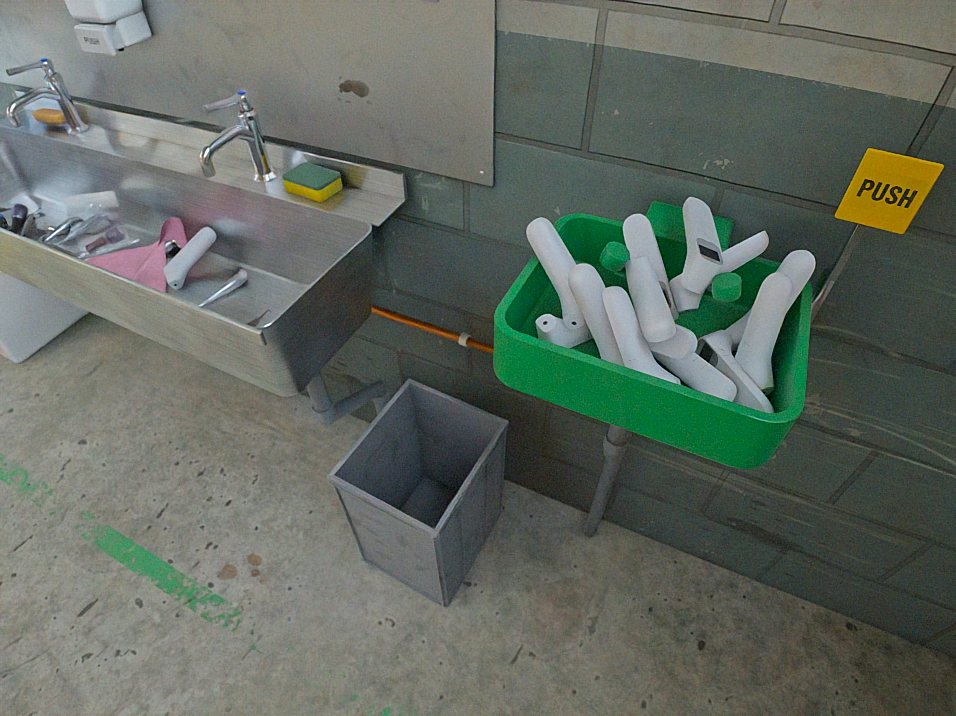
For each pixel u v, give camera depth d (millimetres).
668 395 553
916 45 543
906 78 566
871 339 787
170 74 1056
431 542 1052
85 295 998
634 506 1355
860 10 546
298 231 1031
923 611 1135
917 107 579
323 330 906
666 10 630
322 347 926
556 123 787
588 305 625
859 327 784
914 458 889
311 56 886
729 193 743
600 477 1246
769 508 1137
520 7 700
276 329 782
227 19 907
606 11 659
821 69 599
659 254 688
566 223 763
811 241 734
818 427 939
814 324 814
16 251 1000
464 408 1210
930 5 516
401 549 1175
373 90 879
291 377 876
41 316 1874
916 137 598
